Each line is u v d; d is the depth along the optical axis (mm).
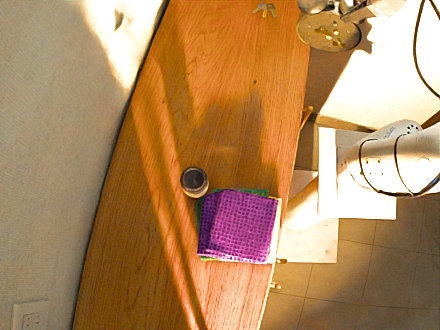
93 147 625
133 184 691
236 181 689
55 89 442
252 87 742
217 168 696
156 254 654
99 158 665
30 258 449
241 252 629
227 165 698
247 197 655
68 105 493
